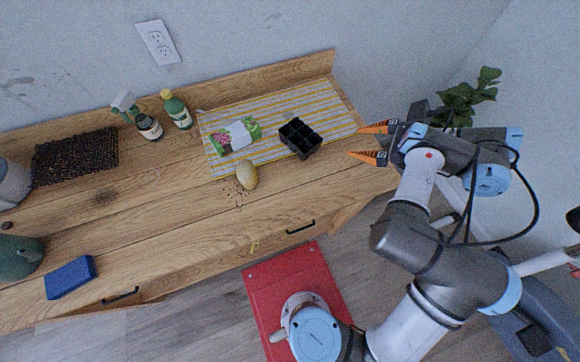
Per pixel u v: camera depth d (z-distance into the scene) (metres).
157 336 1.216
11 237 0.518
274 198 0.637
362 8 0.710
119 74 0.621
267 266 1.356
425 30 0.886
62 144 0.652
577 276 0.748
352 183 0.656
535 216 0.297
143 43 0.577
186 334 1.220
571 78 0.833
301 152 0.640
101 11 0.495
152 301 1.171
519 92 0.991
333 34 0.754
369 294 1.299
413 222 0.291
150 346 1.197
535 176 1.038
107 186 0.656
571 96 0.848
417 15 0.810
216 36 0.626
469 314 0.275
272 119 0.760
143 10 0.520
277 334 0.478
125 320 1.250
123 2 0.495
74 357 1.179
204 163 0.688
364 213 1.510
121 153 0.705
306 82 0.837
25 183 0.632
